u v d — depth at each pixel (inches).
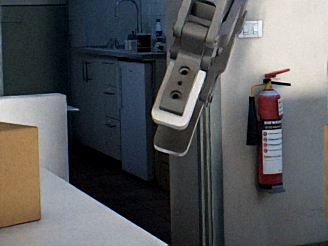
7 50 298.45
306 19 158.95
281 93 156.85
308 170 160.14
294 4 157.61
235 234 153.14
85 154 289.55
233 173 152.59
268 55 155.30
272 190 150.18
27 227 46.36
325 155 107.88
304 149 159.58
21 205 47.01
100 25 293.54
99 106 268.07
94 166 266.76
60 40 307.30
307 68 159.37
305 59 159.10
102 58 263.44
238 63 152.41
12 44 299.21
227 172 152.00
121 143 250.54
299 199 159.38
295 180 158.84
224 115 151.38
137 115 237.47
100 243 42.89
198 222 157.44
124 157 248.66
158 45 240.27
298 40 158.25
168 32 166.71
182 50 20.27
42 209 50.55
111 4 295.19
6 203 46.34
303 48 158.82
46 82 305.32
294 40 157.84
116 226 46.23
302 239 159.96
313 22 159.70
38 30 303.41
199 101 22.22
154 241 43.08
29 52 302.12
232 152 152.36
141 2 299.42
